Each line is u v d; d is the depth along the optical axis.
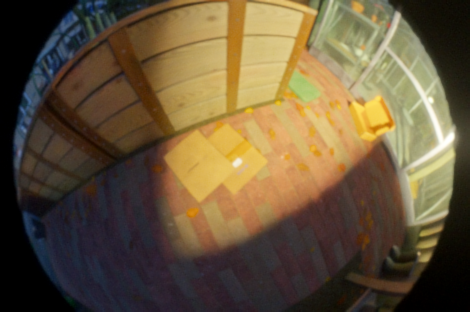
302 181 0.602
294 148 0.662
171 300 0.357
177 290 0.387
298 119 0.732
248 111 0.726
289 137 0.684
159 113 0.499
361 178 0.617
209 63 0.406
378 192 0.583
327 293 0.366
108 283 0.307
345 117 0.785
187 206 0.542
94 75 0.203
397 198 0.559
